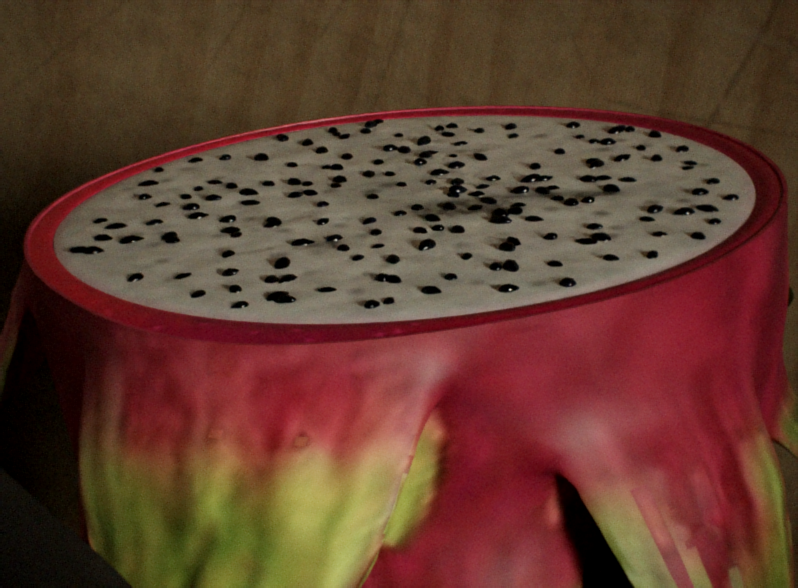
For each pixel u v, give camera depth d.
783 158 0.336
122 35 0.377
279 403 0.185
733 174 0.228
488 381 0.189
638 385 0.194
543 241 0.209
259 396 0.186
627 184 0.227
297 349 0.186
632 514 0.192
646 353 0.194
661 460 0.194
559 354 0.190
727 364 0.202
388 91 0.360
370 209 0.225
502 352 0.188
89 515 0.195
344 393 0.185
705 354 0.199
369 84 0.361
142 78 0.380
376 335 0.187
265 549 0.183
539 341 0.189
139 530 0.189
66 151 0.395
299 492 0.183
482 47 0.348
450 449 0.191
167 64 0.376
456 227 0.215
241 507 0.184
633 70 0.339
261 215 0.227
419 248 0.210
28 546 0.055
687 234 0.208
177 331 0.192
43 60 0.387
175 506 0.187
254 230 0.221
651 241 0.206
